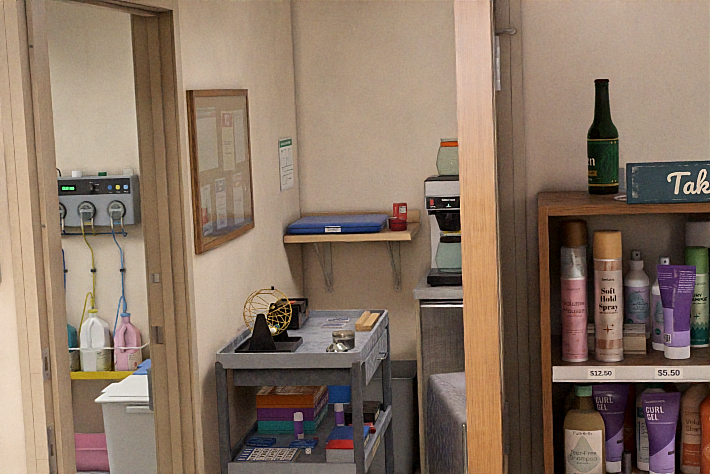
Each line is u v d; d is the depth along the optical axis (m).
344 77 5.998
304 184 6.089
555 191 2.629
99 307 6.318
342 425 4.771
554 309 2.644
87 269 6.303
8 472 2.887
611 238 2.346
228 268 4.701
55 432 2.897
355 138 6.025
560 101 2.605
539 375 2.680
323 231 5.654
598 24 2.575
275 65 5.610
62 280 3.060
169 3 3.992
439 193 5.451
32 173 2.801
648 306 2.561
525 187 2.637
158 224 4.117
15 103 2.765
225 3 4.747
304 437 4.701
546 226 2.324
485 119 1.594
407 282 6.073
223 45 4.703
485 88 1.589
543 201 2.418
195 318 4.203
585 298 2.380
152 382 4.190
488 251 1.614
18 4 2.749
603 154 2.499
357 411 4.230
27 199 2.788
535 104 2.613
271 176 5.476
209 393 4.401
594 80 2.511
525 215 2.632
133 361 6.127
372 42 5.958
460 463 4.017
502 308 2.711
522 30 2.599
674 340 2.369
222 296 4.605
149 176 4.102
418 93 5.955
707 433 2.412
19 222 2.798
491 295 1.620
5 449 2.881
